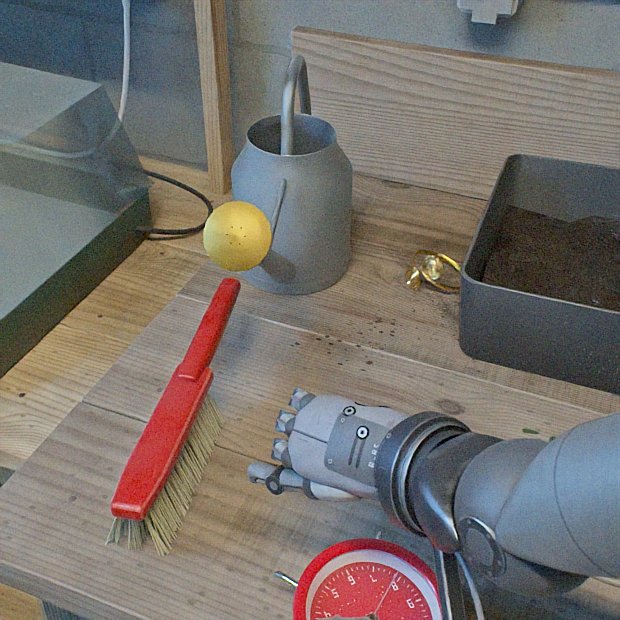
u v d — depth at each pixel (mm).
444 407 795
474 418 784
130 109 1280
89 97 1299
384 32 1050
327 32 1065
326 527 687
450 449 431
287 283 911
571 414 790
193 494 714
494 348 826
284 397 805
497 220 971
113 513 635
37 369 927
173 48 1188
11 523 693
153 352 857
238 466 737
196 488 719
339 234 912
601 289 866
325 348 862
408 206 1084
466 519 385
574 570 344
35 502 709
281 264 814
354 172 1148
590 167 960
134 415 787
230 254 631
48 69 1301
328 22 1072
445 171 1092
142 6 1171
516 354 820
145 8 1171
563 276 904
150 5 1165
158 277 1062
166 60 1204
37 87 1331
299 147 969
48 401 888
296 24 1092
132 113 1283
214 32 1082
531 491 349
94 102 1301
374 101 1077
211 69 1109
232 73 1171
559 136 1007
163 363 844
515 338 808
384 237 1026
